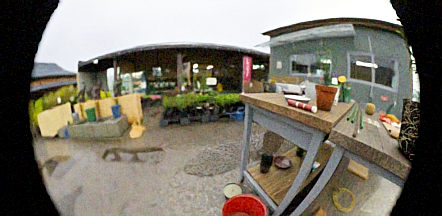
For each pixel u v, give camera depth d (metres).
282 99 0.588
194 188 0.834
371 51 0.735
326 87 0.323
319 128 0.276
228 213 0.548
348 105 0.488
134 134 1.561
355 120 0.270
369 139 0.126
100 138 1.265
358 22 0.707
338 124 0.258
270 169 0.842
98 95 1.545
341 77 0.496
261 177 0.765
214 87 8.993
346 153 0.192
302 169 0.353
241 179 0.905
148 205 0.550
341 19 1.108
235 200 0.574
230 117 2.663
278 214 0.435
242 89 6.674
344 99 0.592
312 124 0.302
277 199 0.540
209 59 8.247
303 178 0.340
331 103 0.333
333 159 0.232
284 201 0.417
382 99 0.691
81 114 1.266
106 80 5.359
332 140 0.228
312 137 0.324
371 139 0.122
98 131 1.255
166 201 0.643
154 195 0.668
